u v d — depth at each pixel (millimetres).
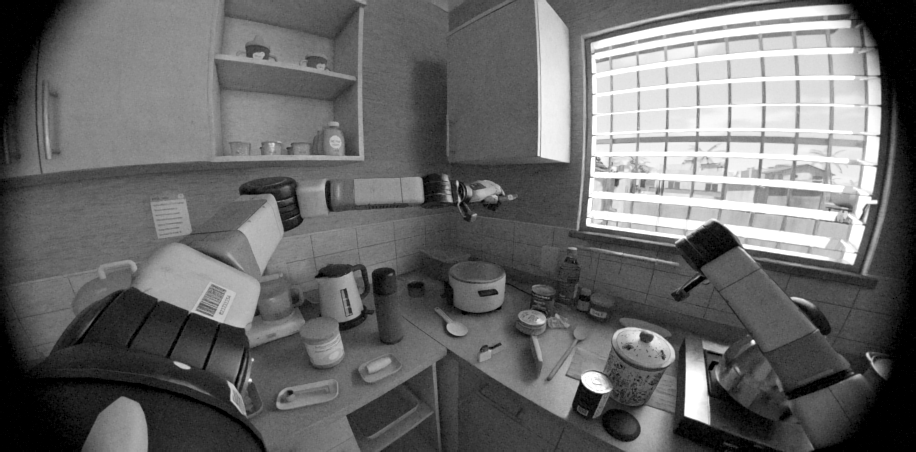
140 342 76
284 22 634
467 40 772
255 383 464
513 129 721
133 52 281
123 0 229
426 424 879
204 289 135
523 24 613
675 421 338
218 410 68
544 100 667
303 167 836
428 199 470
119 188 442
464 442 794
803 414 95
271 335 639
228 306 141
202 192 614
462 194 523
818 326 204
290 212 371
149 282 103
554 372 544
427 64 1140
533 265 1085
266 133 717
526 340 697
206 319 120
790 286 428
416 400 799
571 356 609
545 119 685
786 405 207
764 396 238
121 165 317
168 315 98
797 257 427
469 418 733
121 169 343
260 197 308
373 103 985
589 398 397
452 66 848
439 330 764
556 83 716
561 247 971
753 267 196
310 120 814
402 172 1157
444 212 1403
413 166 1197
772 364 142
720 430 263
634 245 747
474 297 823
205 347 103
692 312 639
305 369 556
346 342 686
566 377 534
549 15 638
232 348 116
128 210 467
